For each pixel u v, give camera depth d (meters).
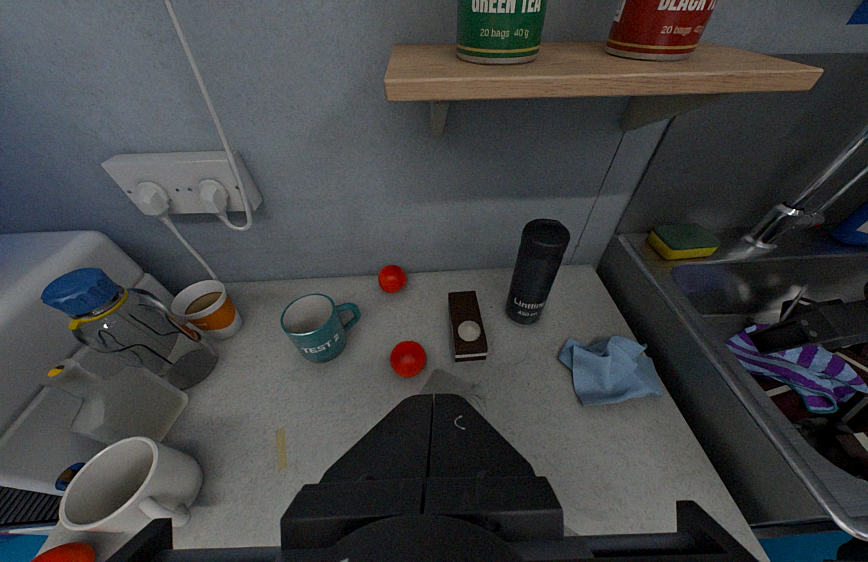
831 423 0.488
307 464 0.391
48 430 0.375
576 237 0.610
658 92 0.263
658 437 0.412
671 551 0.074
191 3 0.325
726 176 0.522
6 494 0.494
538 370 0.482
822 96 0.435
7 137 0.405
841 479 0.310
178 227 0.526
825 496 0.298
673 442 0.407
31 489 0.364
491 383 0.467
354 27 0.349
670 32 0.267
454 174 0.491
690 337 0.437
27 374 0.358
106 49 0.347
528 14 0.251
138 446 0.342
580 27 0.364
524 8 0.247
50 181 0.452
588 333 0.531
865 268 0.576
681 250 0.530
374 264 0.624
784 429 0.343
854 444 0.384
